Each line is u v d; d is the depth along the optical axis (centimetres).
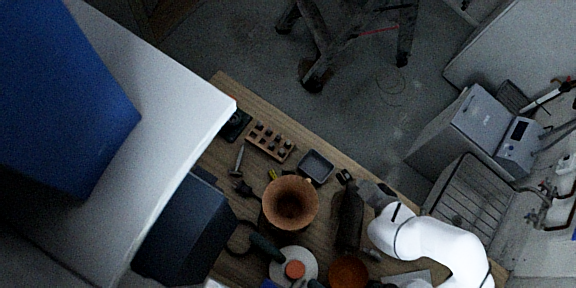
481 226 174.0
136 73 22.8
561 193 133.8
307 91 179.2
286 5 171.0
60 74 12.2
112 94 17.9
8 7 6.8
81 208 21.0
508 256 142.3
